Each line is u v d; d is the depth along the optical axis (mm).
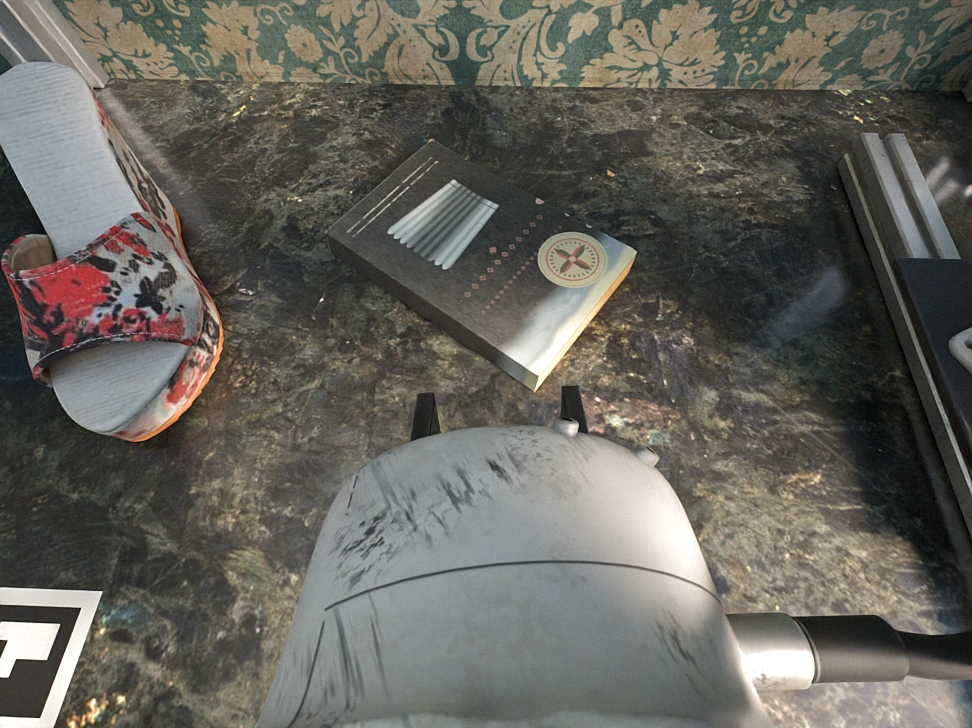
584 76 417
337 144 400
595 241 324
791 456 280
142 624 249
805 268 337
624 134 398
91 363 273
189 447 289
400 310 328
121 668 241
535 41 393
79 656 243
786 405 293
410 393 302
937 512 265
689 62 402
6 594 256
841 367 304
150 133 409
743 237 350
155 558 262
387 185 351
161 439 292
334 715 57
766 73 407
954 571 252
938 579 251
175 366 272
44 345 243
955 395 256
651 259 343
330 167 388
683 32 382
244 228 362
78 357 276
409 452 92
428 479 84
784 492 271
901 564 254
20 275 227
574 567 70
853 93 414
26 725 231
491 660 59
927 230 313
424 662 60
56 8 389
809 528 263
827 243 346
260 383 306
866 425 287
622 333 317
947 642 80
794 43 385
